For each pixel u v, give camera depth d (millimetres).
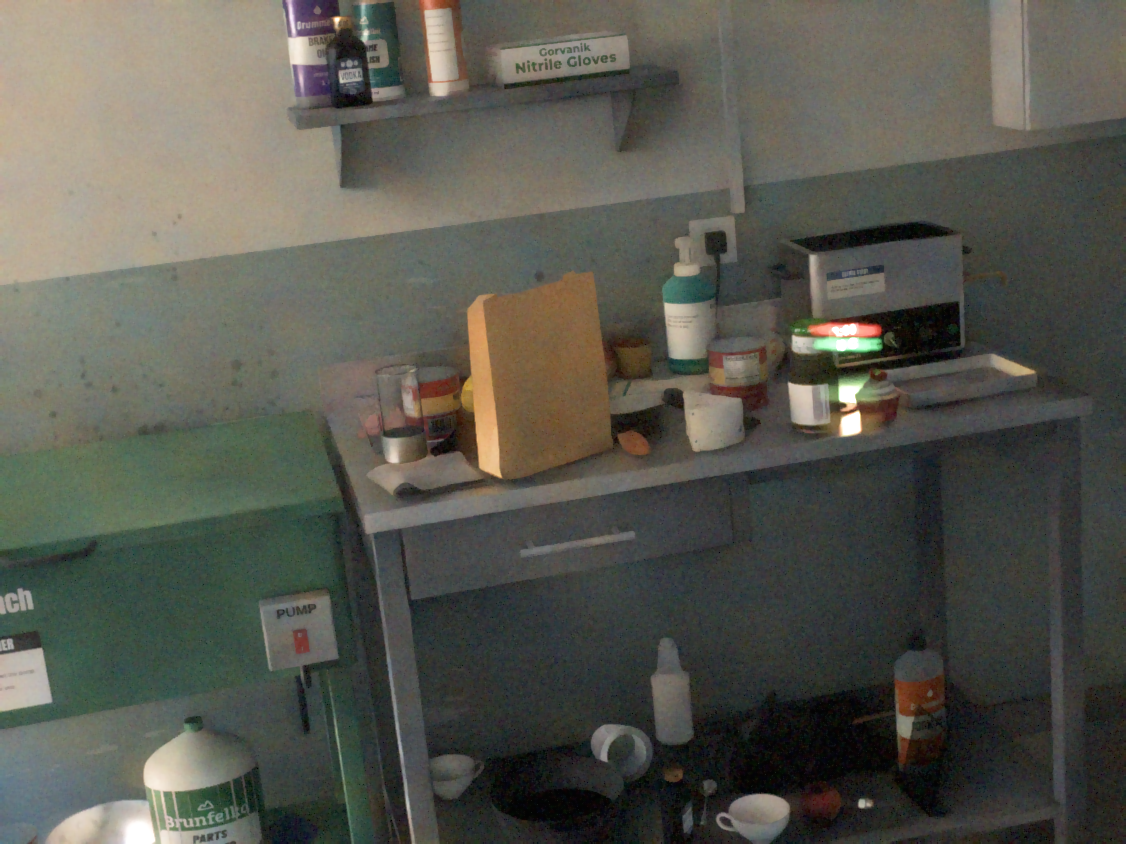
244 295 2929
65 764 3064
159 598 2467
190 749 2755
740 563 3258
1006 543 3374
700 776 3068
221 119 2849
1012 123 3072
